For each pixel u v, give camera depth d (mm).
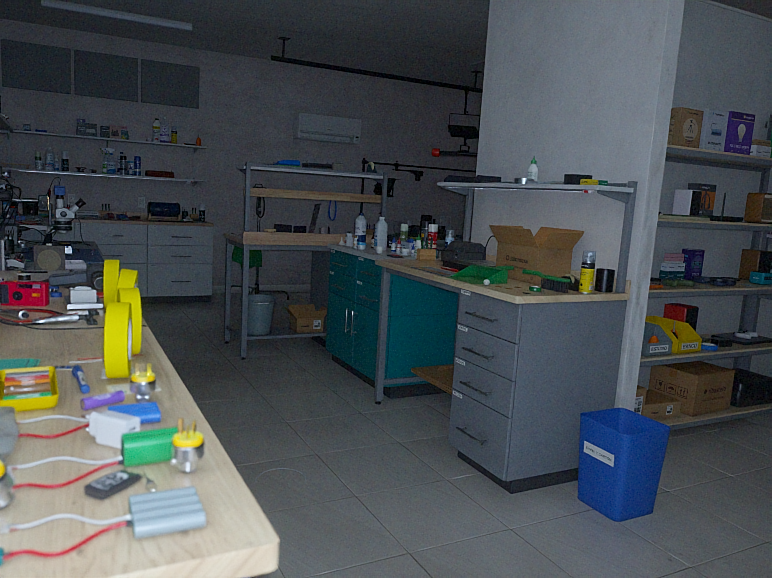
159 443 796
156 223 6364
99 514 675
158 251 6440
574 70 3166
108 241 6212
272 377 4234
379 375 3781
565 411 2801
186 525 645
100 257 3638
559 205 3276
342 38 5993
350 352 4327
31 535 628
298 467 2888
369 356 4064
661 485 2924
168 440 802
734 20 3746
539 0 3385
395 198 8248
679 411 3548
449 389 3457
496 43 3719
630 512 2574
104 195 6670
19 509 675
